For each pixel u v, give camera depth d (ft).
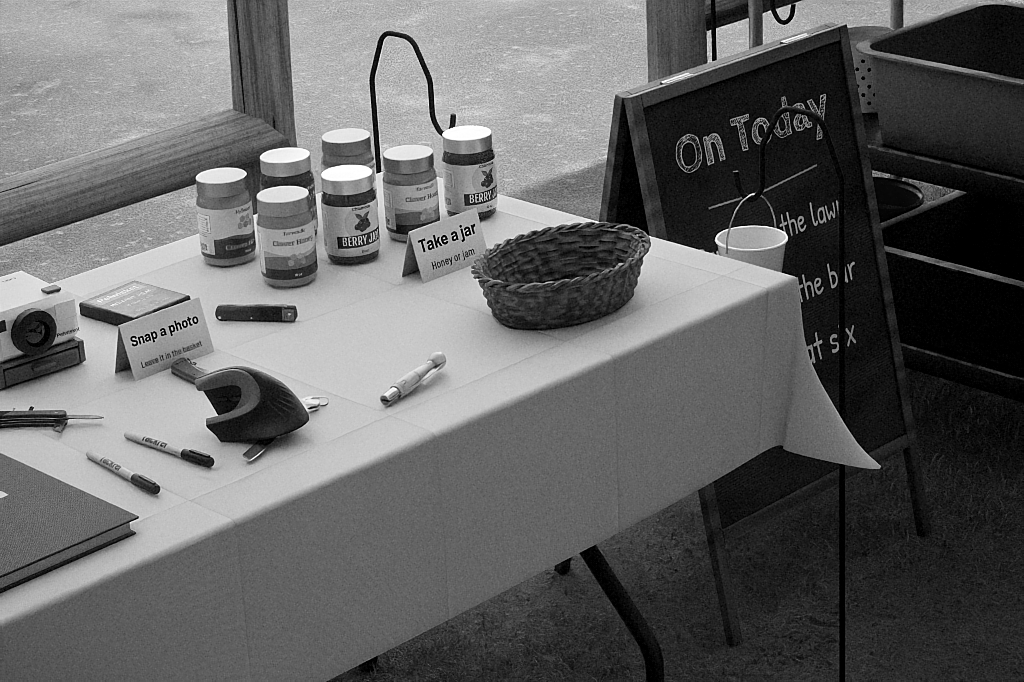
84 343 9.947
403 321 9.987
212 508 8.430
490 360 9.547
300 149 10.947
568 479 9.514
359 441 8.892
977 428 14.549
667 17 14.401
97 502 8.379
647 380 9.707
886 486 13.878
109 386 9.506
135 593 8.094
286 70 12.270
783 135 12.364
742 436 10.296
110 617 8.043
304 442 8.910
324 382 9.429
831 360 12.683
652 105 11.720
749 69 12.149
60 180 11.533
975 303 13.673
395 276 10.487
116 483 8.663
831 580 12.858
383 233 11.017
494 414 9.122
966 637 12.216
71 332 9.651
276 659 8.627
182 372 9.512
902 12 15.060
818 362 12.614
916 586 12.744
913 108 13.587
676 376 9.831
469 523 9.170
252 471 8.697
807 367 10.376
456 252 10.513
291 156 10.856
